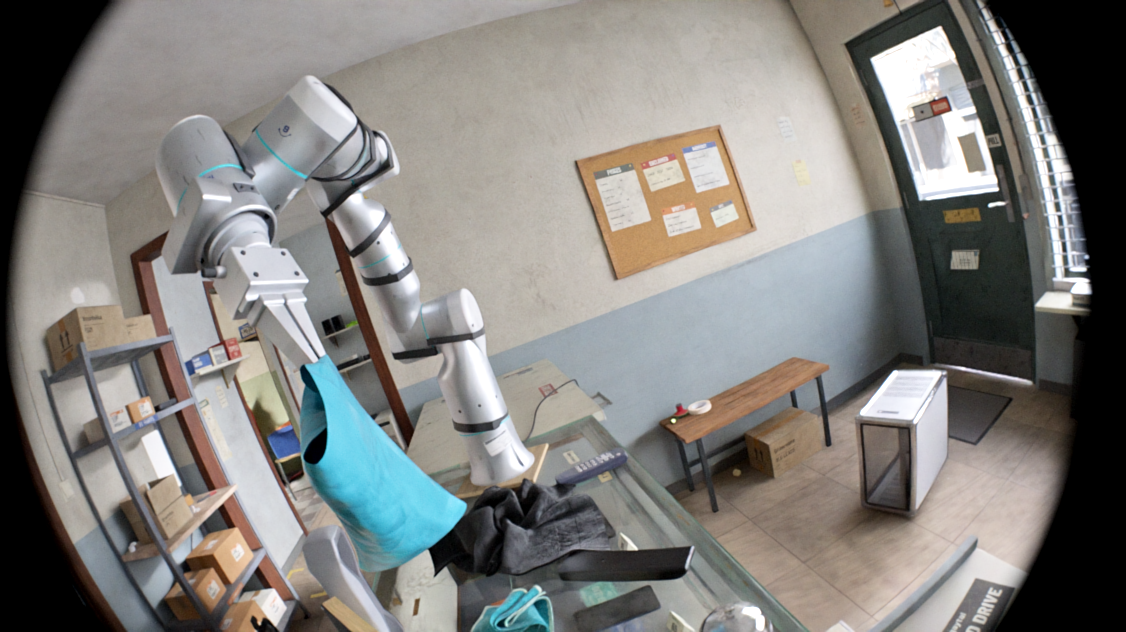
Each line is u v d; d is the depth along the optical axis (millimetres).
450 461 1341
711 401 2408
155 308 2037
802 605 1336
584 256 2335
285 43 1602
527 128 2249
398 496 377
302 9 1428
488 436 1066
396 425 5100
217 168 392
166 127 1649
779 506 1989
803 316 2556
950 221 2008
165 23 1010
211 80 1541
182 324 2620
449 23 2057
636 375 2416
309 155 503
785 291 2524
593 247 2338
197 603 1335
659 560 590
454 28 2128
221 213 371
